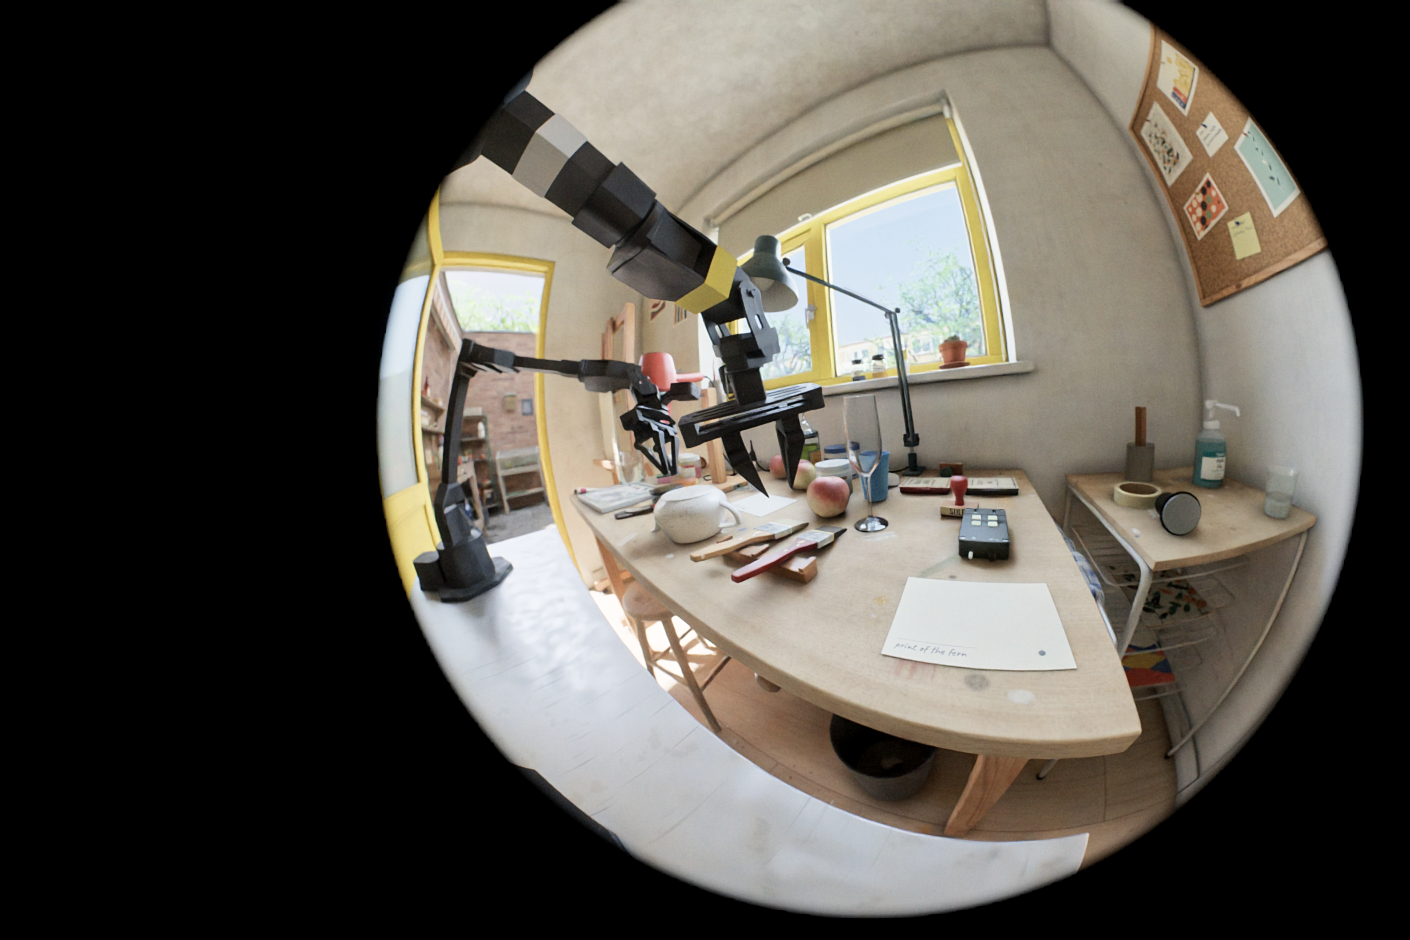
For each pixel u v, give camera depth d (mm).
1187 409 439
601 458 1263
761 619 210
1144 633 390
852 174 837
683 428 206
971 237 759
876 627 198
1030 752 78
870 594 244
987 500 459
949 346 697
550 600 194
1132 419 515
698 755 88
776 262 423
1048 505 627
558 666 108
